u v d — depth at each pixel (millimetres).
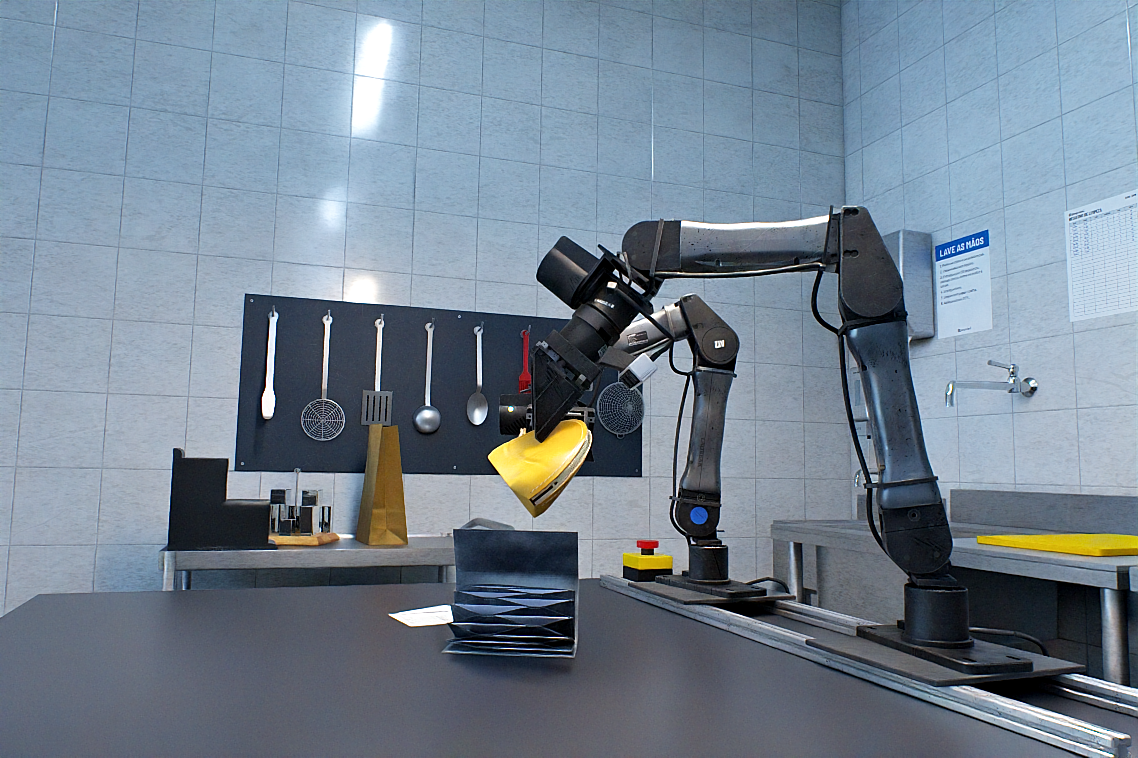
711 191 2880
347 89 2487
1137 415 1986
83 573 2136
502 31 2674
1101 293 2087
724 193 2897
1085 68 2162
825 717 701
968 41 2545
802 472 2896
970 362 2479
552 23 2736
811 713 712
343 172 2460
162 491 2217
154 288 2257
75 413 2165
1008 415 2340
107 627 1019
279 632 1013
